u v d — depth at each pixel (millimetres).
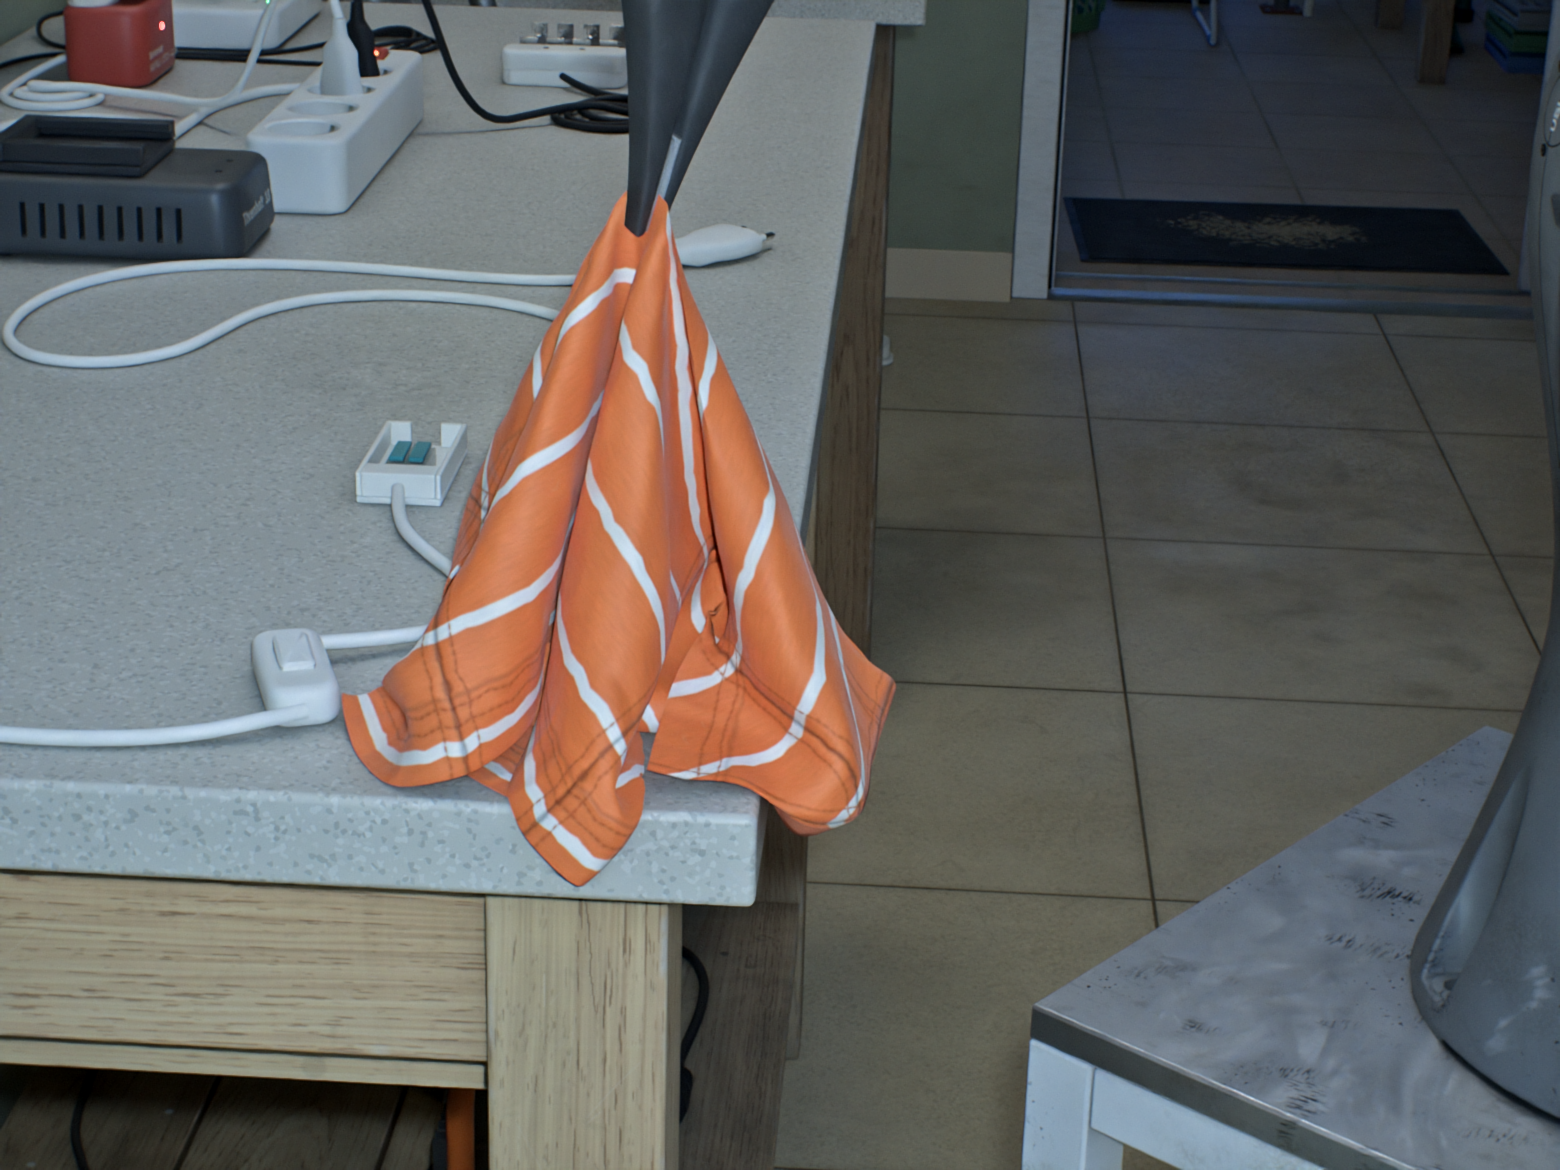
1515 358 4297
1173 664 3160
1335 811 2822
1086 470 3765
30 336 1319
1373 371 4216
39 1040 1026
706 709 913
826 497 2866
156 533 1084
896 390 4069
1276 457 3829
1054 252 4555
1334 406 4052
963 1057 2367
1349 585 3399
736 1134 1977
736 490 885
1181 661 3168
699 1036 2099
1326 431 3945
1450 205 5193
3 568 1047
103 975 960
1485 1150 1020
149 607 1015
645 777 895
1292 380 4163
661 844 875
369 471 1118
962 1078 2337
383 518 1106
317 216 1538
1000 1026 2416
